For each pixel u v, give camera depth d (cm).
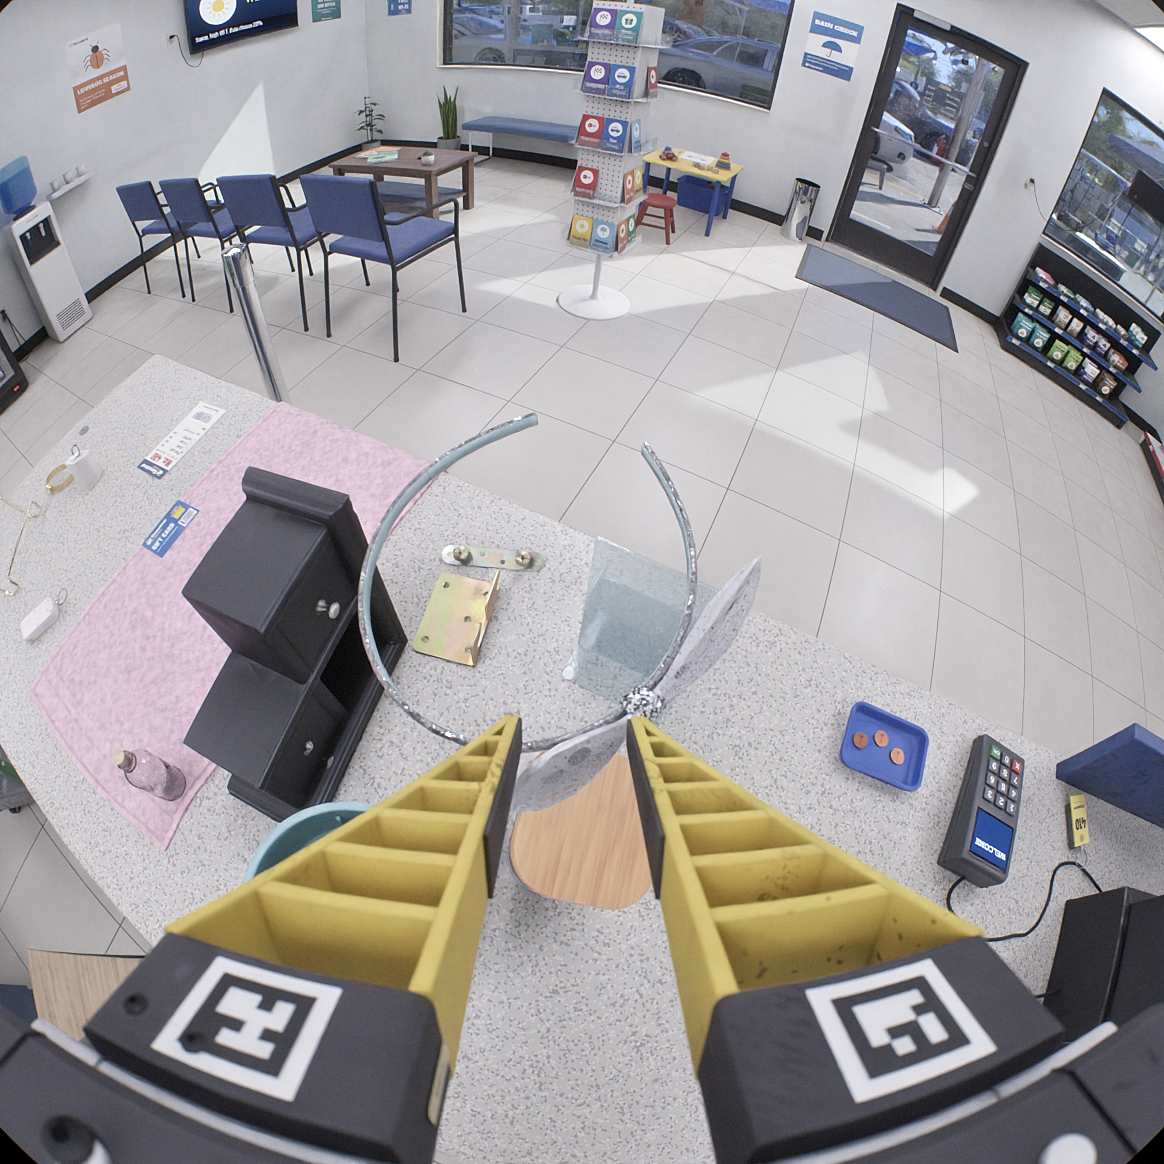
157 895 38.7
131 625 54.2
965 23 173.8
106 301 270.1
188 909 38.8
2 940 78.5
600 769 16.1
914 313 312.9
